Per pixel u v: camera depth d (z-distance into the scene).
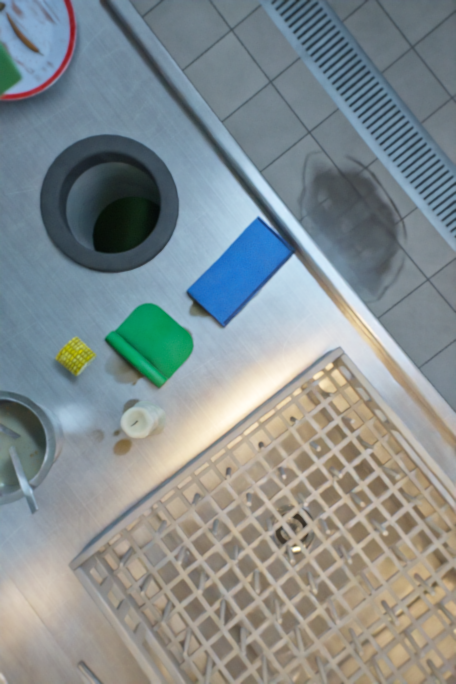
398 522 1.186
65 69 0.970
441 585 0.911
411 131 1.855
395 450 0.935
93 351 0.945
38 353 0.946
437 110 1.863
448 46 1.873
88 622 0.923
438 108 1.864
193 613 0.992
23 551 0.929
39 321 0.948
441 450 0.935
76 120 0.965
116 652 0.921
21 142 0.964
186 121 0.965
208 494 0.919
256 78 1.871
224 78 1.872
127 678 0.919
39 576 0.927
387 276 1.837
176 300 0.949
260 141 1.861
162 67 0.940
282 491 0.919
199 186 0.959
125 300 0.950
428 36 1.875
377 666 0.877
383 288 1.835
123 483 0.934
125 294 0.950
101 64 0.970
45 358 0.945
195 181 0.960
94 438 0.938
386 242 1.842
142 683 0.919
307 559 0.914
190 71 1.873
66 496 0.933
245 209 0.957
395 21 1.878
